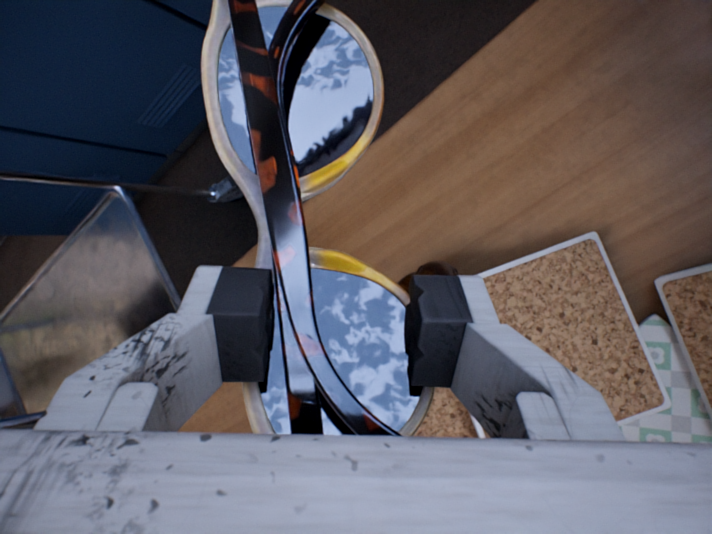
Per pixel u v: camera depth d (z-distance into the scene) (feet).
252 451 0.181
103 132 3.834
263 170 0.327
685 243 0.854
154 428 0.228
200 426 1.430
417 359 0.312
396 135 1.091
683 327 0.813
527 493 0.172
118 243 3.405
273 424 0.358
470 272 1.032
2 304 6.428
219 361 0.306
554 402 0.240
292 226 0.319
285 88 0.410
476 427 0.851
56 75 3.175
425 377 0.320
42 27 2.851
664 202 0.865
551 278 0.864
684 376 0.843
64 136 3.663
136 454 0.176
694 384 0.837
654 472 0.183
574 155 0.927
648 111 0.867
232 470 0.172
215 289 0.302
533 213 0.967
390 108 3.733
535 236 0.968
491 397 0.288
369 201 1.132
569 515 0.166
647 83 0.866
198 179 4.693
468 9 3.418
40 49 2.963
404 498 0.167
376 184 1.121
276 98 0.341
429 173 1.061
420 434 0.904
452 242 1.046
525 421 0.229
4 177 2.713
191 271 4.811
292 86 0.411
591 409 0.237
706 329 0.789
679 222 0.856
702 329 0.793
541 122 0.950
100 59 3.242
